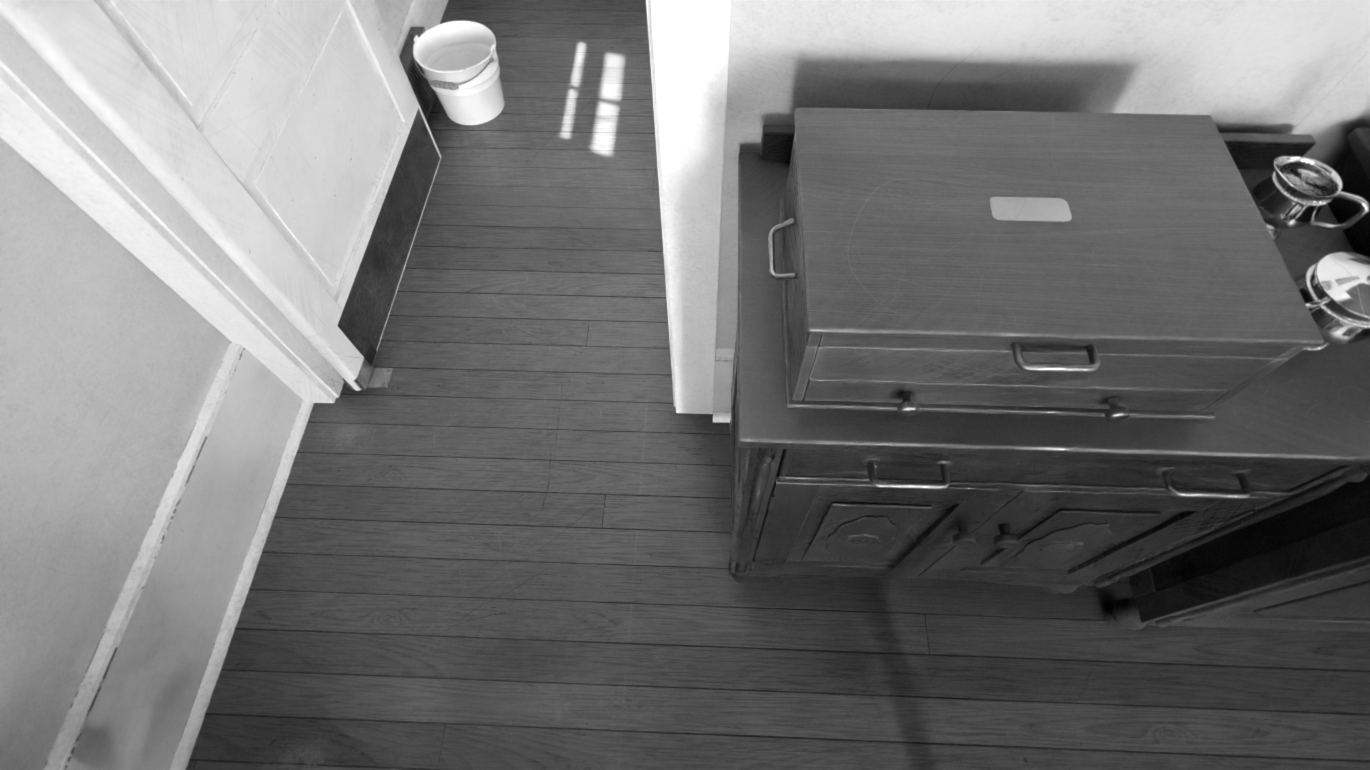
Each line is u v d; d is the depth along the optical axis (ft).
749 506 3.258
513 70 7.806
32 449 3.455
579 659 4.686
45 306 3.503
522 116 7.420
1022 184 2.312
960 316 2.047
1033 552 3.802
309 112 4.812
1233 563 3.619
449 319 6.100
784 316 2.651
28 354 3.422
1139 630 4.749
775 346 2.612
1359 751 4.375
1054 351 2.113
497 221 6.672
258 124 4.269
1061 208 2.254
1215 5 2.539
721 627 4.782
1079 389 2.315
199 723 4.492
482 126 7.346
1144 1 2.536
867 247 2.182
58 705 3.634
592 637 4.757
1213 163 2.354
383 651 4.723
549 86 7.663
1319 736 4.418
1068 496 3.016
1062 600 4.853
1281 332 2.009
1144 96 2.892
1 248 3.278
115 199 3.599
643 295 6.214
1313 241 2.846
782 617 4.812
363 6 5.433
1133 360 2.142
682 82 2.846
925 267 2.140
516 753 4.409
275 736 4.469
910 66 2.808
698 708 4.530
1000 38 2.685
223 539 4.755
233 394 4.815
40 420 3.493
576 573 4.976
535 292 6.241
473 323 6.077
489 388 5.747
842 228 2.222
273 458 5.280
